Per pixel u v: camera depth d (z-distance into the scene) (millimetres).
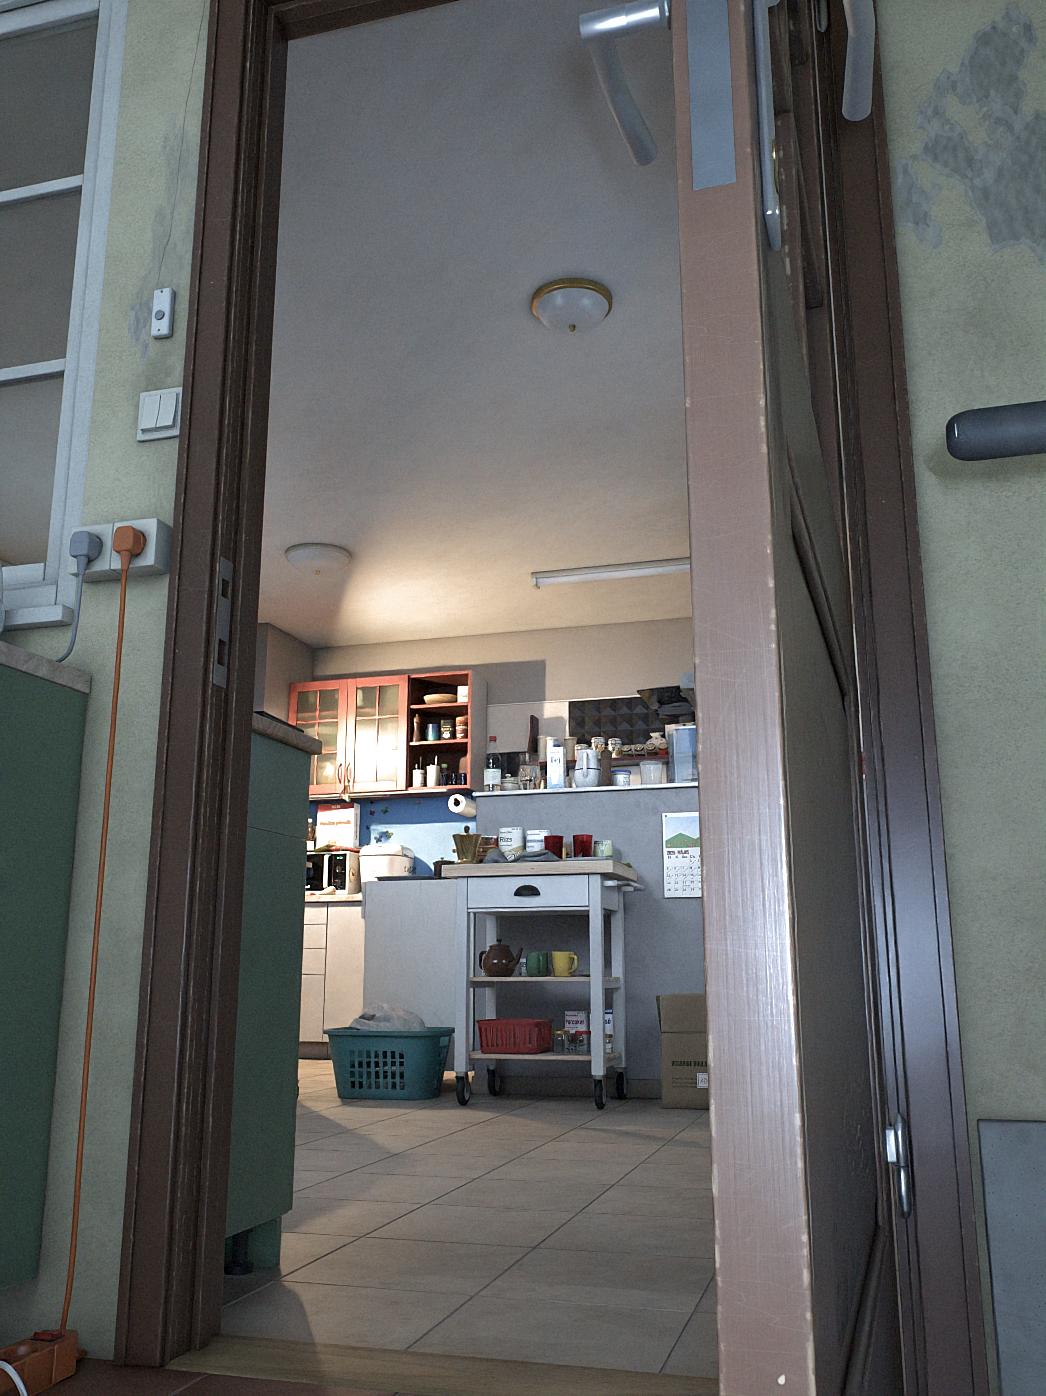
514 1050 4424
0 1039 1507
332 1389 1389
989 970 1314
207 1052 1602
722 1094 515
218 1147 1590
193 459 1751
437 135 3089
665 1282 1867
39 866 1599
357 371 4298
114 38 2032
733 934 528
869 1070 1160
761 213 637
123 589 1678
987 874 1336
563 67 2858
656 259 3628
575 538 5953
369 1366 1454
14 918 1546
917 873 1344
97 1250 1534
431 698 7329
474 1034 4963
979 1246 1258
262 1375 1432
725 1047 519
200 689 1662
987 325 1475
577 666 7401
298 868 2125
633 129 804
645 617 7277
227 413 1767
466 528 5816
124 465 1800
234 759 1697
